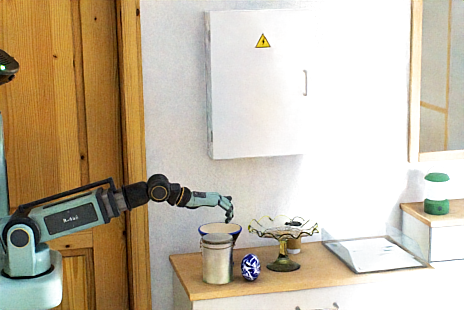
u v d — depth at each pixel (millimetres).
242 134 2988
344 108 3164
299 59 2981
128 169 3018
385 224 3293
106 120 3089
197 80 3022
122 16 2907
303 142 3044
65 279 3174
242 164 3119
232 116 2967
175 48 2982
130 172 3019
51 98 3034
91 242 3165
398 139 3236
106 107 3080
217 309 2777
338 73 3132
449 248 3081
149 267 3099
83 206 2605
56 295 2609
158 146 3037
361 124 3191
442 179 3085
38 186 3084
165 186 2617
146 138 3022
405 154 3254
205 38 2978
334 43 3106
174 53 2985
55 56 3009
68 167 3095
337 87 3142
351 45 3122
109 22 3024
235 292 2766
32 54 2990
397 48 3164
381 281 2889
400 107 3212
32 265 2589
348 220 3256
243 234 3173
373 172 3240
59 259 2794
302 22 2957
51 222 2609
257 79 2961
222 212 3138
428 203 3117
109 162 3121
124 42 2926
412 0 3125
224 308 2782
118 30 2999
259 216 3173
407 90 3205
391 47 3158
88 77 3045
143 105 2980
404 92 3204
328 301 2859
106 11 3014
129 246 3117
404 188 3281
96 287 3203
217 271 2802
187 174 3081
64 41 3005
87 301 3210
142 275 3103
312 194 3202
